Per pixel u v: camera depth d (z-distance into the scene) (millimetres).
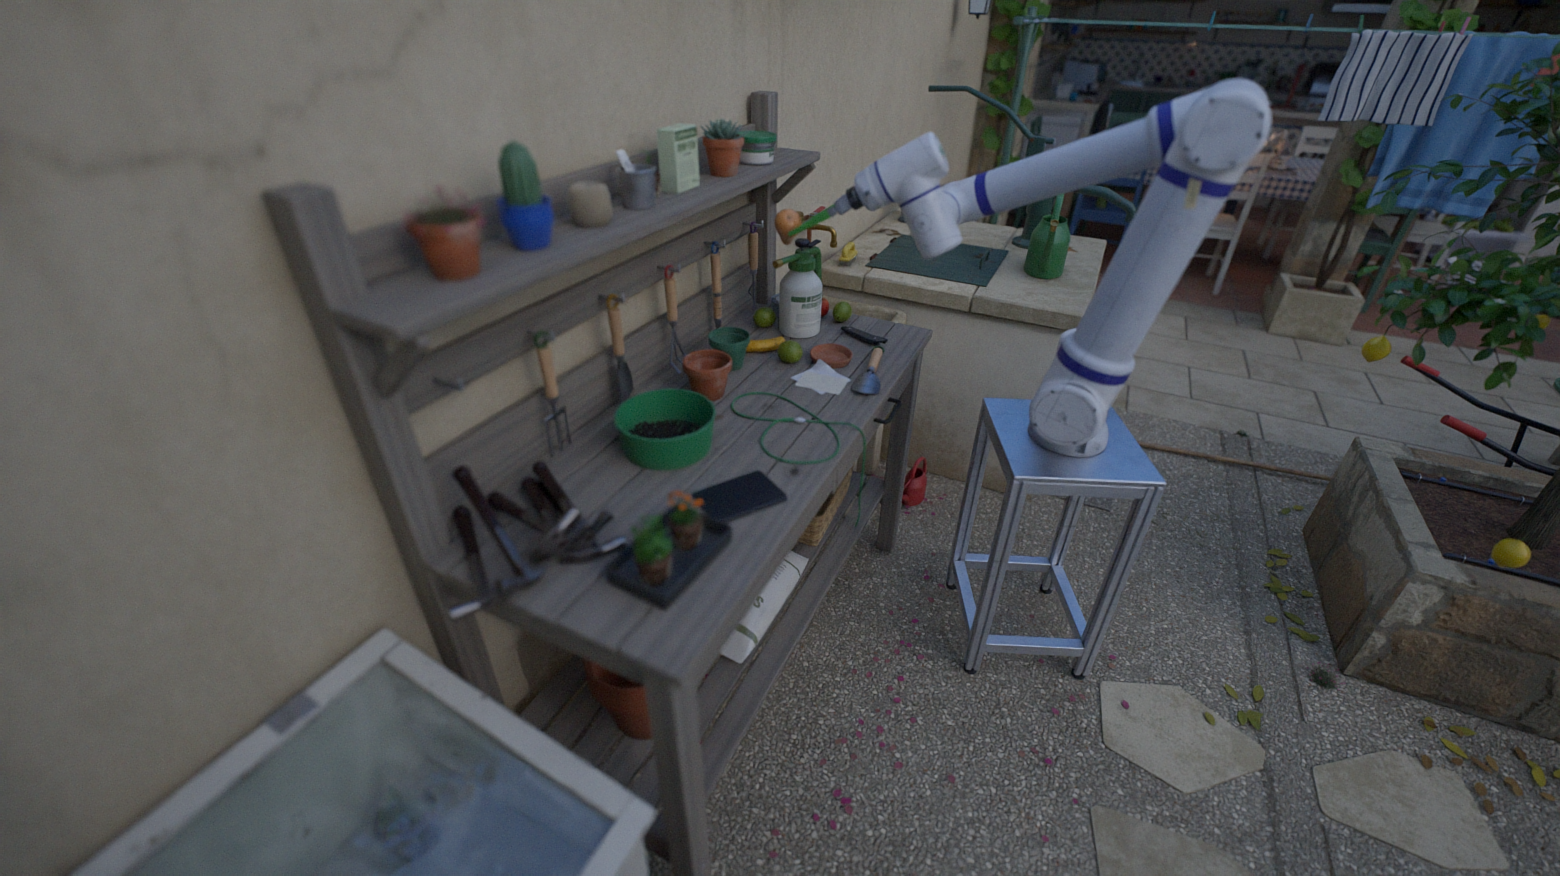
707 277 1949
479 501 1157
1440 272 1639
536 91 1234
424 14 1012
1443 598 1840
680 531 1170
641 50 1460
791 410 1631
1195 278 5109
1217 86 1214
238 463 933
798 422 1574
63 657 810
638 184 1342
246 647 1006
